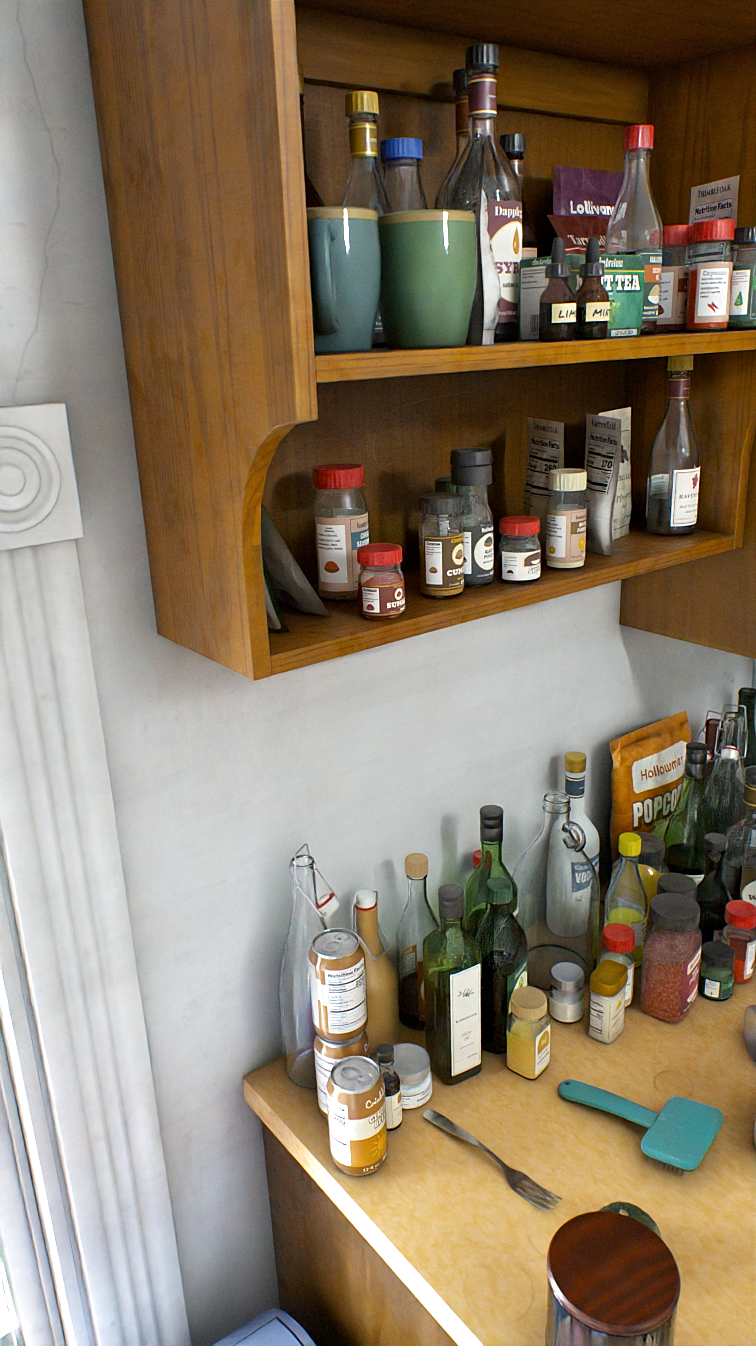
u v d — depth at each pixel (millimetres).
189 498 886
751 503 1271
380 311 829
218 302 767
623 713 1562
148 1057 1126
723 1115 1152
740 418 1235
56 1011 1034
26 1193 1149
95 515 949
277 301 701
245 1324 1243
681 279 1084
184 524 907
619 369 1349
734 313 1081
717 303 1051
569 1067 1237
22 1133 1127
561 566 1125
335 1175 1093
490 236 945
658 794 1532
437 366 784
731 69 1141
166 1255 1214
